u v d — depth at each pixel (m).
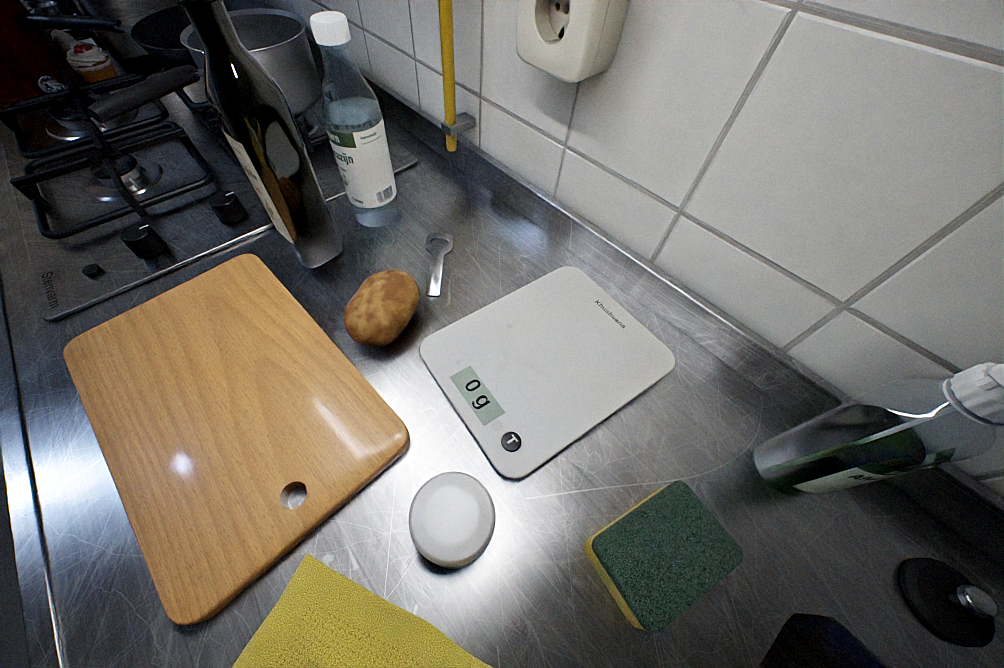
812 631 0.295
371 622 0.266
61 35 0.738
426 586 0.281
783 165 0.272
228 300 0.411
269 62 0.503
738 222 0.317
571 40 0.301
